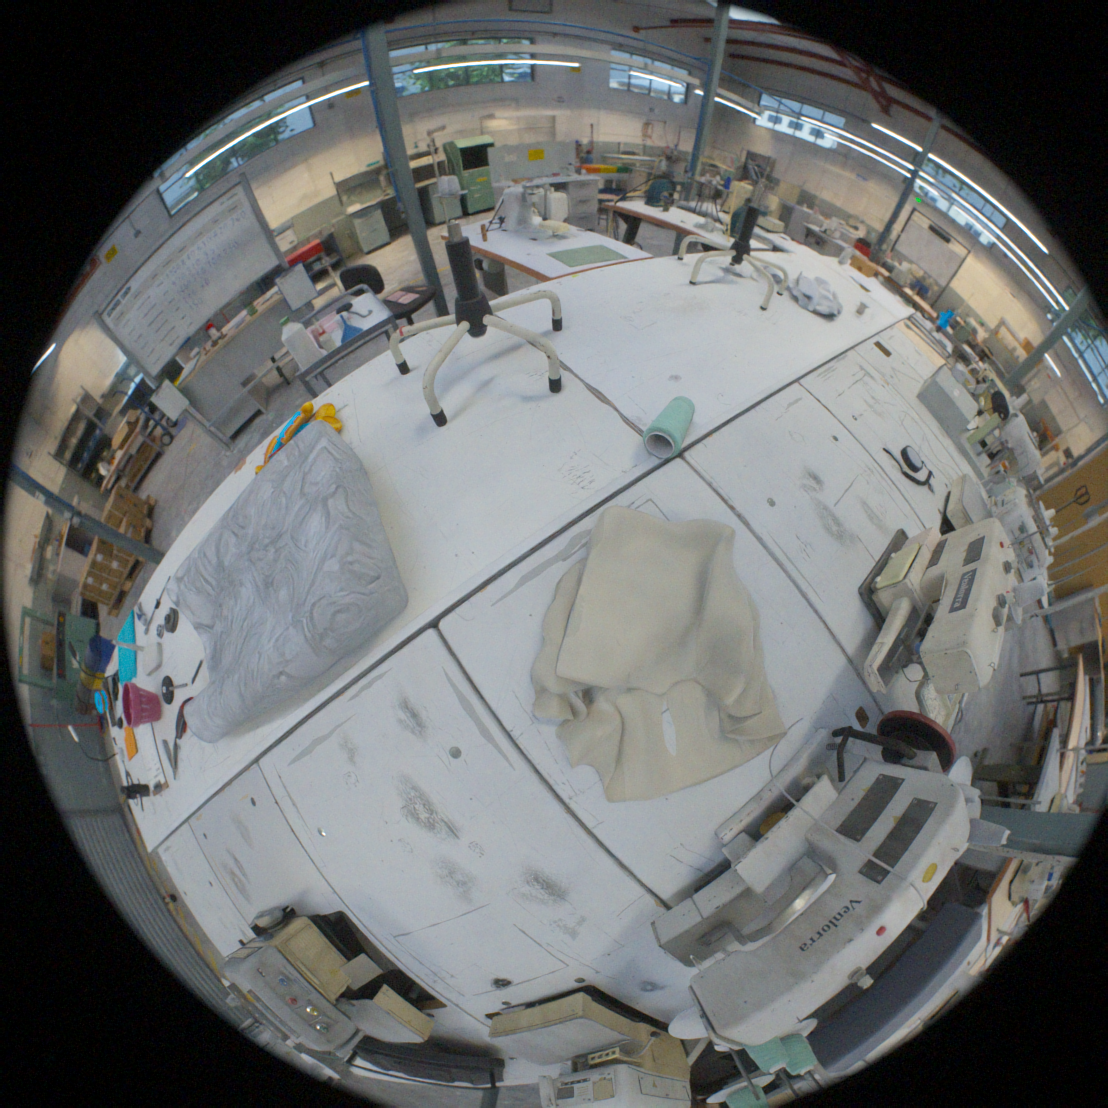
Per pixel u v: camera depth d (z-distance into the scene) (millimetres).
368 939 313
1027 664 1128
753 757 447
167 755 337
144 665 405
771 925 212
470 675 493
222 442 1535
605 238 1090
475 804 424
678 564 496
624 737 459
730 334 818
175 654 457
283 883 302
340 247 2726
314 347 765
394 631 522
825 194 2777
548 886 377
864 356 862
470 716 471
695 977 169
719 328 826
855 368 817
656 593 478
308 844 357
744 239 771
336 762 427
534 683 469
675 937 258
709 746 450
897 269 1602
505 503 603
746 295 938
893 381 830
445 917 338
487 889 369
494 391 700
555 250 1018
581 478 623
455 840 399
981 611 224
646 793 426
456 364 737
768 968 133
